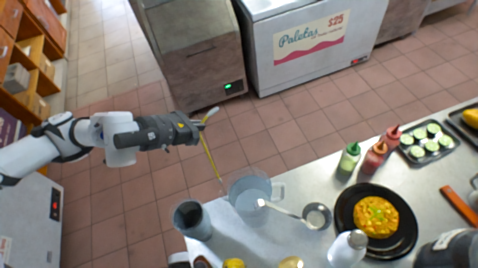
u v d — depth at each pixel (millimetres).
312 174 996
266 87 2305
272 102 2384
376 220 840
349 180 964
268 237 890
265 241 884
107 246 1844
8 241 1445
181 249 1769
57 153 737
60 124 711
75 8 3894
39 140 705
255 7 1764
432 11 2454
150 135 599
